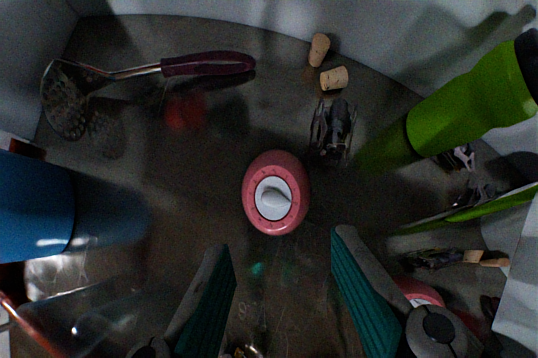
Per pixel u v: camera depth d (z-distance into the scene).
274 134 0.229
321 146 0.195
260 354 0.208
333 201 0.226
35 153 0.211
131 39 0.233
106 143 0.219
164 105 0.226
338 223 0.224
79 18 0.233
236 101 0.231
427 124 0.196
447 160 0.241
